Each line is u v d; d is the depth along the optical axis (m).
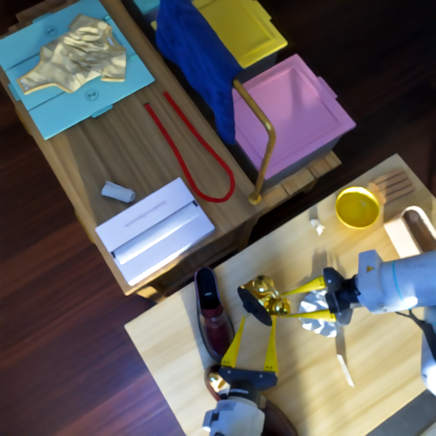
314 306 1.134
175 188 1.155
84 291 1.877
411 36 2.258
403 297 0.748
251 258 1.188
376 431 1.418
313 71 2.199
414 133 2.092
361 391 1.086
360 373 1.099
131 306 1.857
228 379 0.852
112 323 1.836
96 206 1.194
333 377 1.097
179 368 1.105
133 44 1.351
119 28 1.369
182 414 1.073
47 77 1.297
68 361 1.792
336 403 1.079
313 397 1.083
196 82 1.017
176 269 1.662
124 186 1.211
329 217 1.222
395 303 0.762
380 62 2.212
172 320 1.141
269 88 1.422
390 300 0.763
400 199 1.237
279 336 1.127
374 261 0.785
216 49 0.839
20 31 1.355
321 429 1.061
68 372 1.779
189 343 1.123
